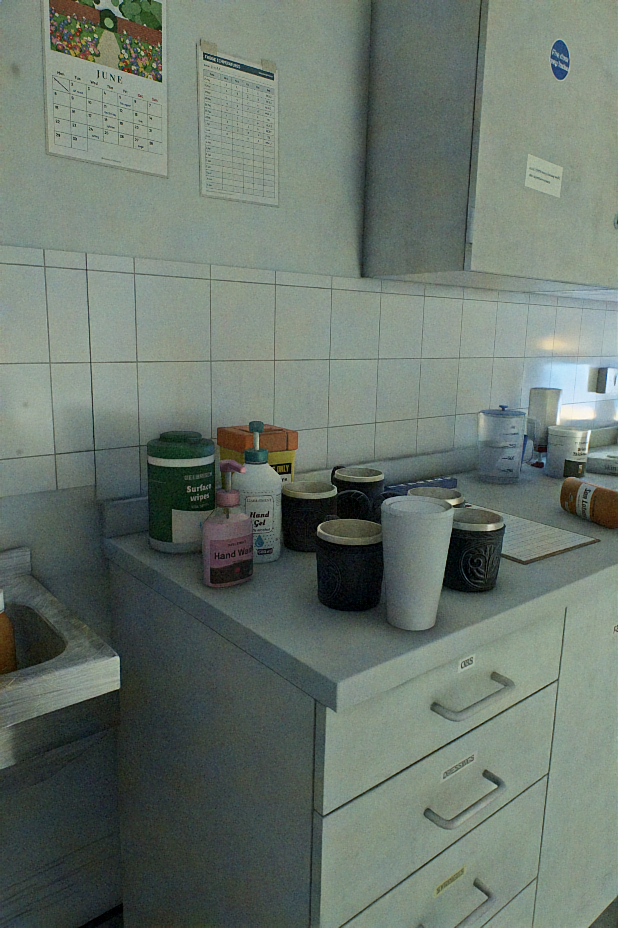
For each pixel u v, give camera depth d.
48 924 1.243
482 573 0.934
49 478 1.098
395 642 0.786
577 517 1.349
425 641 0.790
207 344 1.246
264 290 1.307
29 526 1.096
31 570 1.096
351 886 0.801
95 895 1.299
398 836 0.847
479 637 0.852
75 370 1.095
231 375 1.291
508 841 1.042
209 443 1.078
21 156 0.996
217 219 1.222
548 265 1.408
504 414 1.592
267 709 0.808
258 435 1.034
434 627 0.829
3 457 1.046
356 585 0.856
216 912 0.978
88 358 1.106
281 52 1.249
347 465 1.542
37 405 1.066
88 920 1.298
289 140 1.293
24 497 1.083
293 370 1.387
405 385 1.615
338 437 1.501
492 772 0.974
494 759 0.971
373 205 1.418
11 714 0.762
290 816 0.794
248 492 1.013
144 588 1.049
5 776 0.815
